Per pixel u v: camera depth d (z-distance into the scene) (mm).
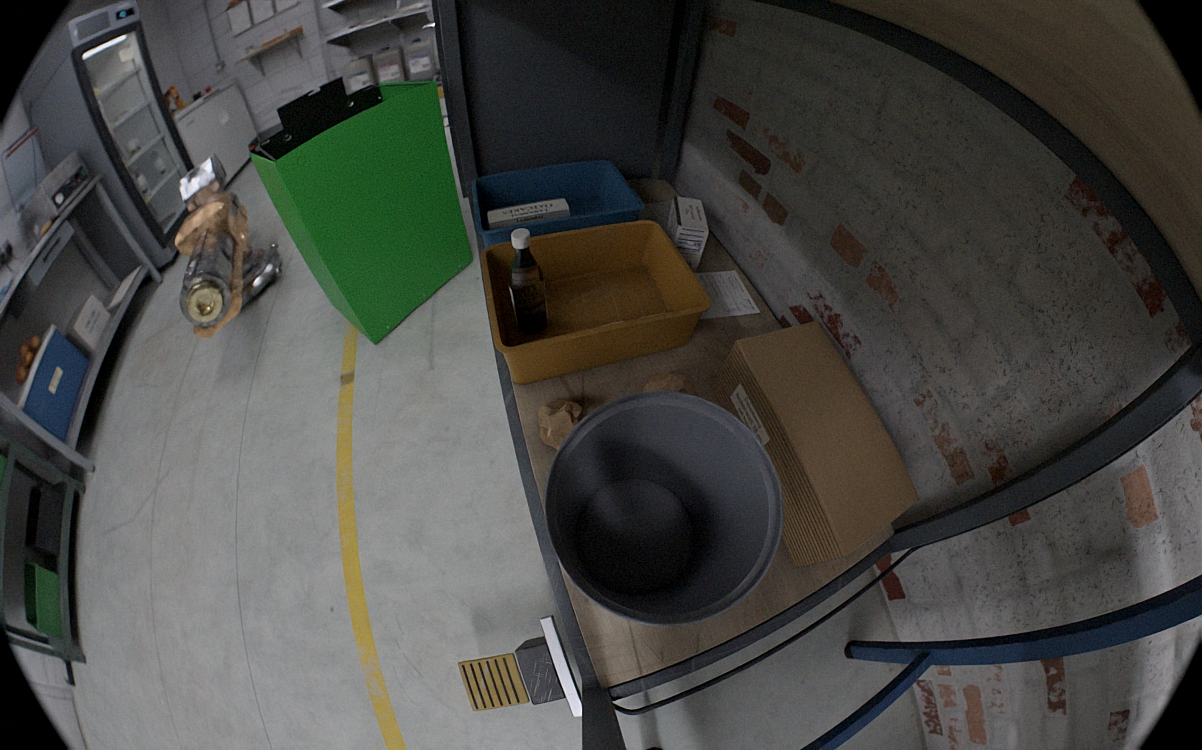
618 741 237
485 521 720
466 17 574
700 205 844
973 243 359
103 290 775
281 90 1835
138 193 731
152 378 791
